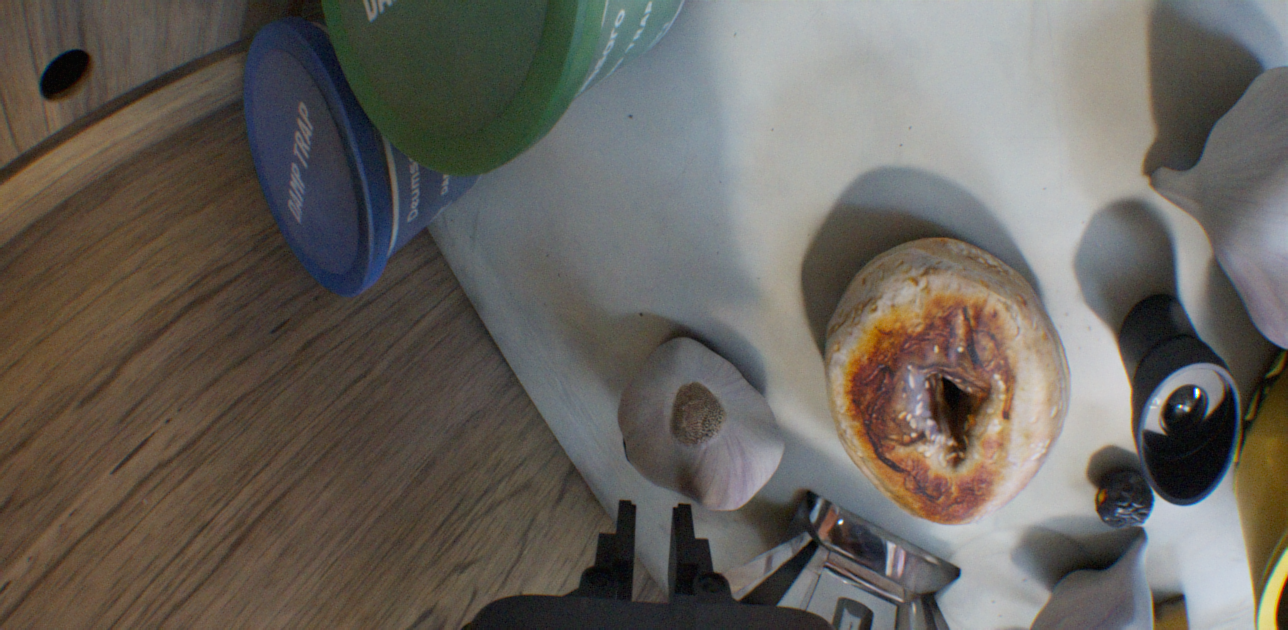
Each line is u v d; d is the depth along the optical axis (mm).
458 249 294
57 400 135
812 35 157
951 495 169
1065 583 184
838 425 185
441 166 142
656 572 354
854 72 156
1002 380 143
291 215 209
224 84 202
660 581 357
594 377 287
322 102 160
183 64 172
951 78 141
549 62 110
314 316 241
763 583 219
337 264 204
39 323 132
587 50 110
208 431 189
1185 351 102
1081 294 146
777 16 159
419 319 287
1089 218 135
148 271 179
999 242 155
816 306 203
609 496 335
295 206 203
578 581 319
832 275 194
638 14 135
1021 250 152
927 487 174
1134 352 128
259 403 210
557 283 267
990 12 126
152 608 148
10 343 119
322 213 192
